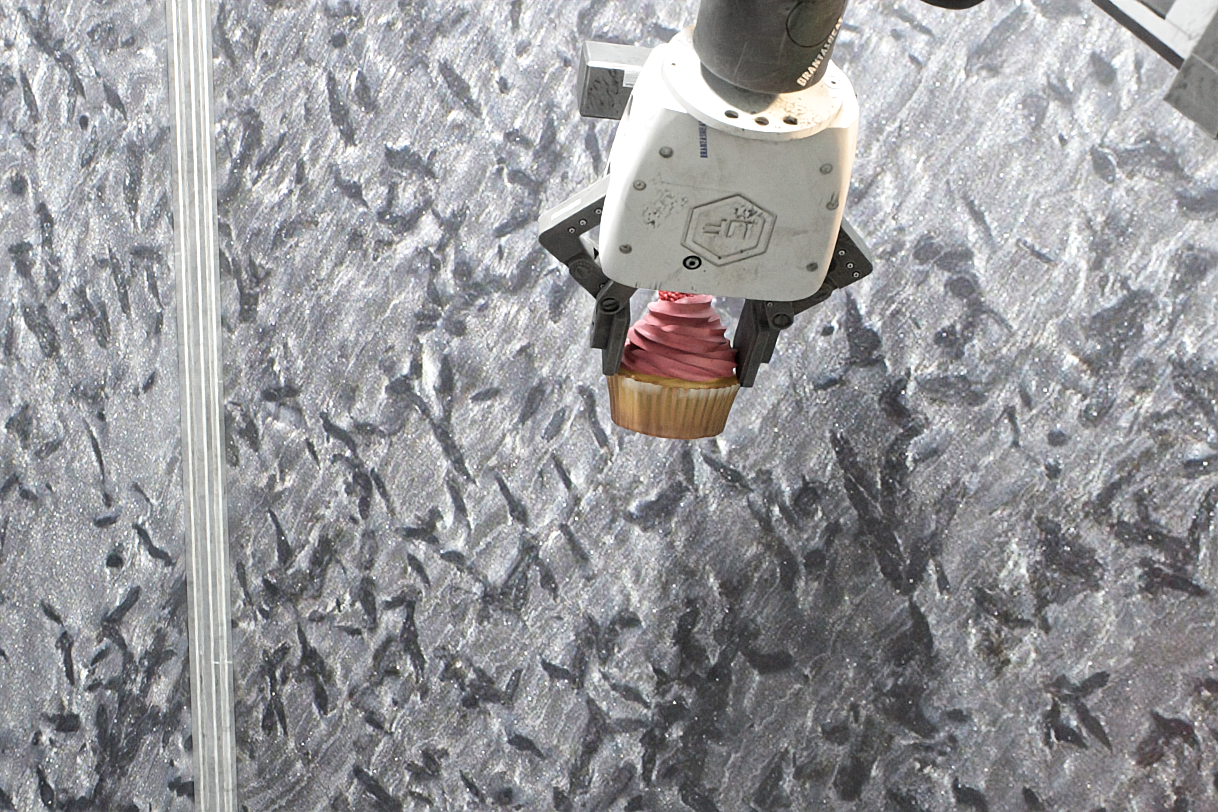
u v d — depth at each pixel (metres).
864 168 0.864
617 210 0.711
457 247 0.979
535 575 0.976
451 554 1.001
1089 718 0.838
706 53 0.665
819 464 0.890
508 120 0.956
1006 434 0.843
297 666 1.061
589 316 0.944
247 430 1.062
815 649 0.901
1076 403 0.826
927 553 0.868
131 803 1.034
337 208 1.015
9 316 0.934
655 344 0.795
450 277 0.983
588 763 0.972
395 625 1.024
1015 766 0.857
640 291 0.928
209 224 1.051
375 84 0.994
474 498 0.990
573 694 0.972
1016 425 0.841
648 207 0.706
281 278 1.038
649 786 0.955
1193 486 0.805
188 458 1.060
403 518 1.014
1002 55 0.827
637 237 0.719
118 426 1.012
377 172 0.999
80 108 0.975
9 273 0.933
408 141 0.987
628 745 0.959
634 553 0.945
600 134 0.930
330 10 1.003
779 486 0.902
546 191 0.949
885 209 0.861
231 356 1.062
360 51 0.996
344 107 1.005
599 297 0.764
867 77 0.859
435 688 1.015
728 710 0.928
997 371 0.843
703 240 0.721
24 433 0.946
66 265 0.970
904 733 0.883
